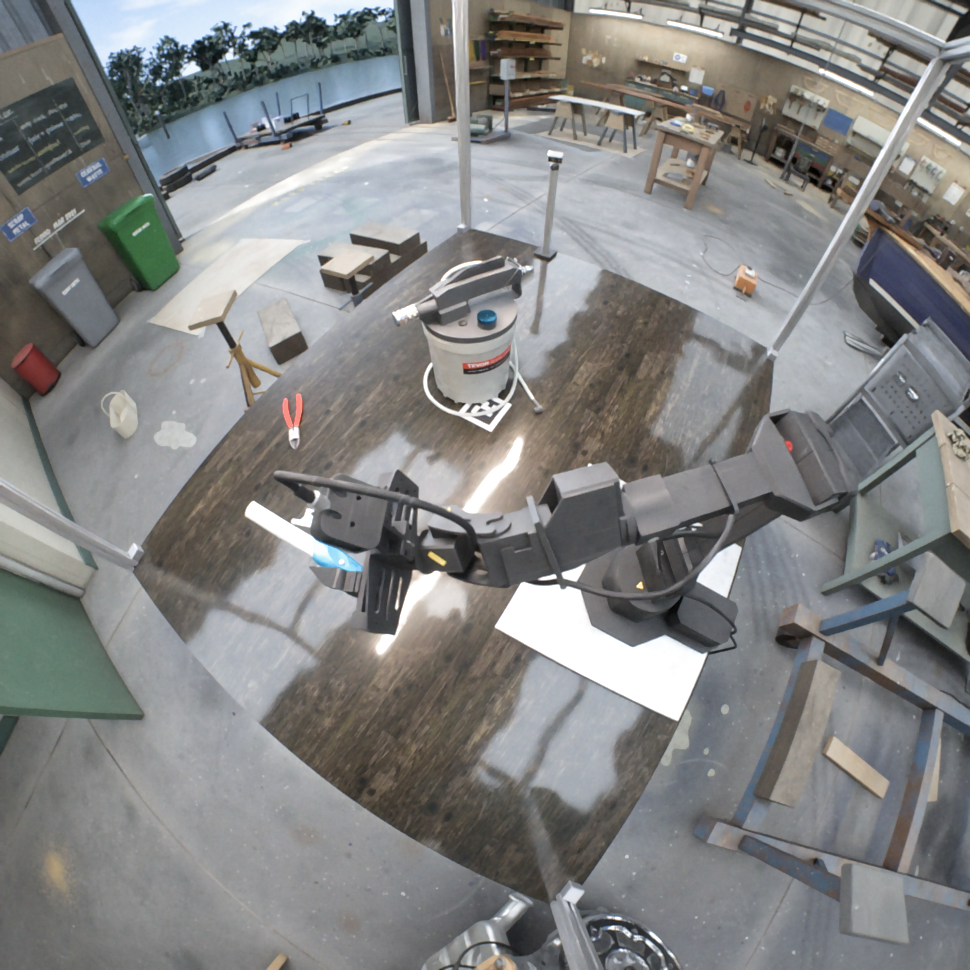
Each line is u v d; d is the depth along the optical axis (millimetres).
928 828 760
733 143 5909
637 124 5439
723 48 4085
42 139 1109
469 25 3594
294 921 807
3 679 573
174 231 2729
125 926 628
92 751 1006
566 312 1029
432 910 887
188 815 965
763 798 801
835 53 2860
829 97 3666
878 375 1216
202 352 2105
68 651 980
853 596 1387
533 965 500
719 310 2282
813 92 3792
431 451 820
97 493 1632
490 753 564
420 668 629
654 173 3012
